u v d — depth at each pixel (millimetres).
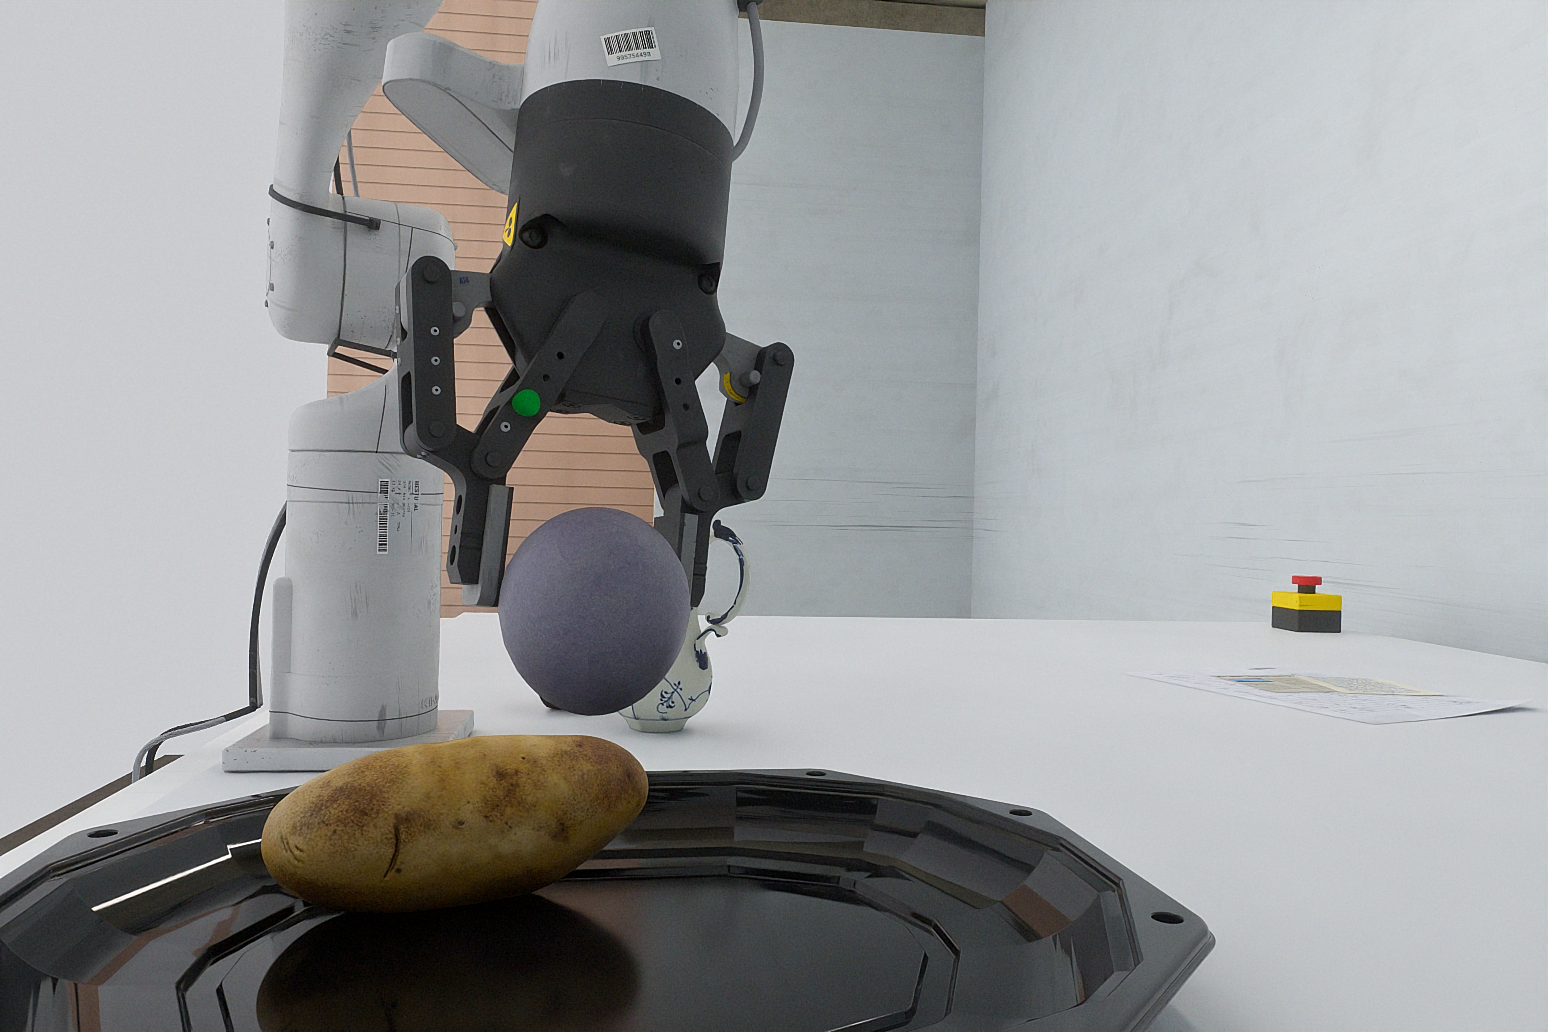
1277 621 1625
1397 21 1746
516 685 947
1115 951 332
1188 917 350
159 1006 327
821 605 3920
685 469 373
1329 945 409
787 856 480
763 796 515
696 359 380
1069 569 3057
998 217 3779
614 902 426
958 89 3980
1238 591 2175
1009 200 3664
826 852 484
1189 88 2430
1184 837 543
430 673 683
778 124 3905
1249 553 2139
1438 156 1646
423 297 333
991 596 3750
